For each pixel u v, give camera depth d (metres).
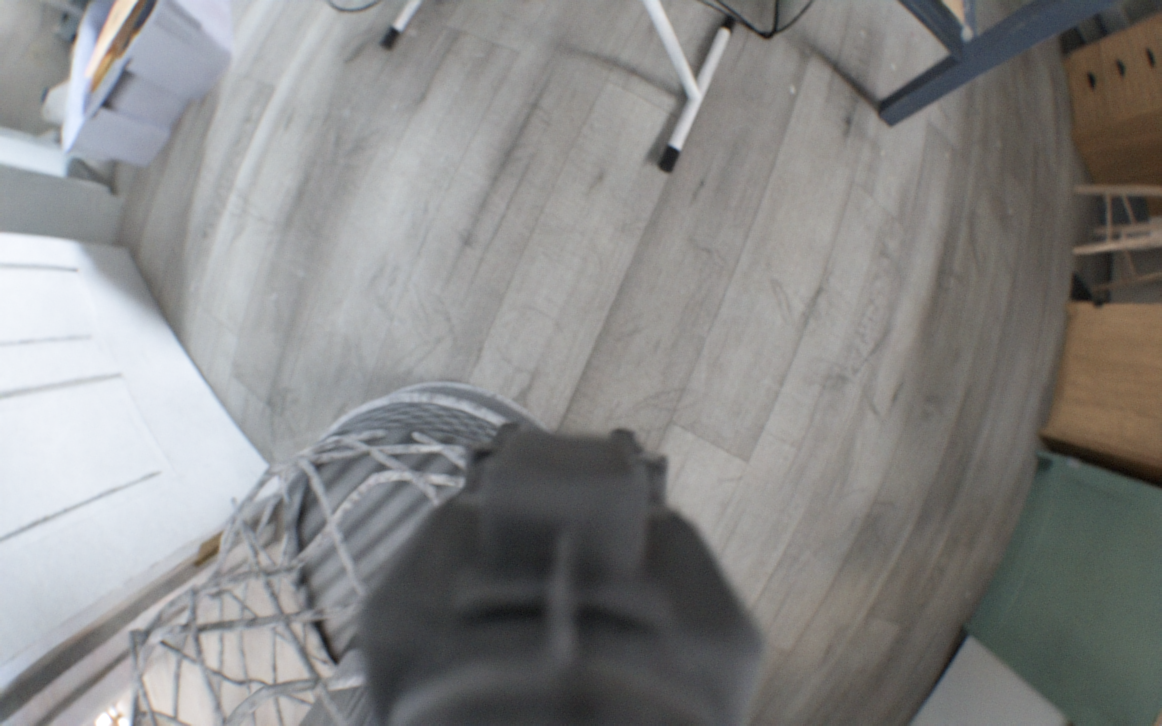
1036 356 0.782
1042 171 0.749
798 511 0.783
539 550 0.077
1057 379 0.787
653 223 0.745
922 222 0.753
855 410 0.773
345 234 0.735
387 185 0.731
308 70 0.709
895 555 0.799
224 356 0.742
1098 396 0.562
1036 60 0.722
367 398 0.754
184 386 0.661
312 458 0.395
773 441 0.773
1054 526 0.625
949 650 0.834
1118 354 0.500
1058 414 0.752
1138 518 0.310
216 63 0.653
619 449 0.096
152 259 0.721
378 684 0.059
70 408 0.338
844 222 0.750
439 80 0.721
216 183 0.718
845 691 0.823
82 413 0.362
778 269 0.754
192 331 0.737
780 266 0.754
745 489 0.777
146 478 0.444
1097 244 0.637
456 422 0.579
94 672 0.191
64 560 0.202
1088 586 0.416
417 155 0.729
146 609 0.344
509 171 0.735
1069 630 0.419
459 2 0.710
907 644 0.821
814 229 0.750
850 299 0.760
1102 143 0.595
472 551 0.087
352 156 0.726
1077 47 0.710
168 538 0.411
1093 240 0.767
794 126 0.737
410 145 0.728
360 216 0.734
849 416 0.774
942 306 0.765
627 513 0.077
